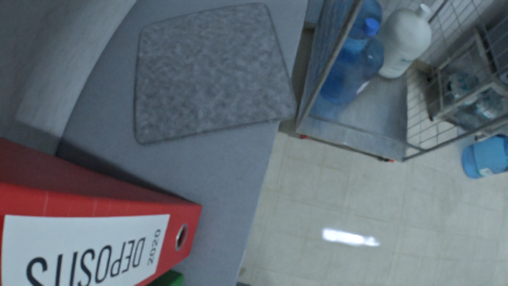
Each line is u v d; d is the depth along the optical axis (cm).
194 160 32.1
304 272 110.2
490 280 99.6
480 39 80.0
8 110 20.9
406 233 114.1
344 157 126.3
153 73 35.5
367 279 108.0
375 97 117.7
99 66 36.9
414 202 118.8
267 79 35.0
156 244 17.0
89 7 30.6
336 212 118.4
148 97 34.4
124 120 33.8
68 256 7.1
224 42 37.0
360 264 110.5
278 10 39.7
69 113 34.8
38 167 10.1
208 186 31.2
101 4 33.1
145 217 14.3
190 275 28.0
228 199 30.8
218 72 35.4
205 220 30.0
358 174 123.7
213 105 33.9
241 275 110.0
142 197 16.4
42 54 24.6
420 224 115.1
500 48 67.4
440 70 125.8
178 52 36.5
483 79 116.9
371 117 114.5
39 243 5.5
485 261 104.6
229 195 30.9
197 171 31.7
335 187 121.9
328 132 112.2
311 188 121.9
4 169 5.4
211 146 32.7
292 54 36.8
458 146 127.9
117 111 34.3
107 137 33.1
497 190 118.4
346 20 41.8
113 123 33.7
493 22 73.4
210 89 34.6
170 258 21.1
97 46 36.8
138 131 32.9
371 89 119.0
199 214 29.7
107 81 35.9
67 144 32.8
